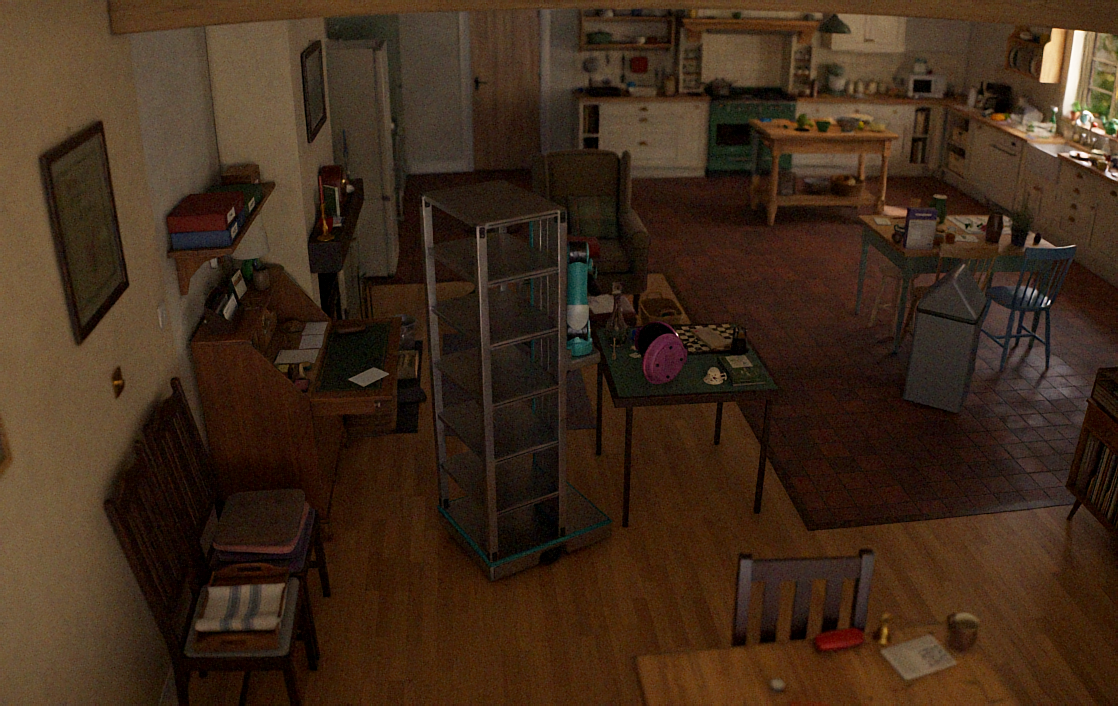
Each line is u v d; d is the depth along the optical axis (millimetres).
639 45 10131
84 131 2838
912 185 10427
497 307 4045
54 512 2572
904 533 4520
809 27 10006
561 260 3729
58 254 2659
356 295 7025
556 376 3963
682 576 4268
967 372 5486
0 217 2297
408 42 10131
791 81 10419
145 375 3460
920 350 5575
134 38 3353
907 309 7098
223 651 3130
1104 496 4264
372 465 5138
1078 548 4343
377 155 7233
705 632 3925
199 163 4290
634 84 10344
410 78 10308
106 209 3064
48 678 2419
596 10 9996
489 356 3719
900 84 10663
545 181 6977
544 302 3964
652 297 7306
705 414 5633
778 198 9008
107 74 3081
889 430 5435
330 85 6958
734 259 8092
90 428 2891
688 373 4499
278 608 3315
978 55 10495
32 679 2319
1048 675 3582
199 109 4290
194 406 4100
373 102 7050
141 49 3439
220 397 4141
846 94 10547
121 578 3070
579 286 3964
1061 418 5528
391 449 5290
